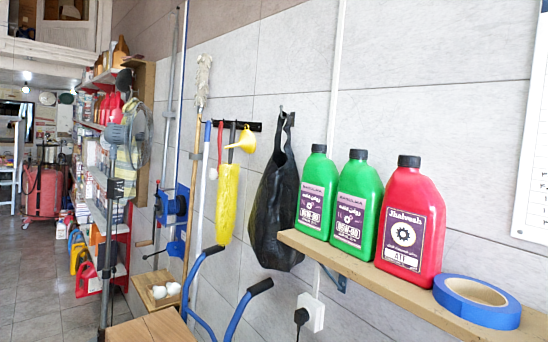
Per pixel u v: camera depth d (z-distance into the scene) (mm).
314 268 849
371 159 715
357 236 605
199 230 1317
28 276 2770
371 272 553
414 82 639
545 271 467
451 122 580
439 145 595
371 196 590
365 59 738
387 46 692
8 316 2223
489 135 530
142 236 2199
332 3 828
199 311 1417
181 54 1706
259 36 1101
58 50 3188
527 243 484
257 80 1101
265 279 947
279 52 1005
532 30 488
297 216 747
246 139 1040
